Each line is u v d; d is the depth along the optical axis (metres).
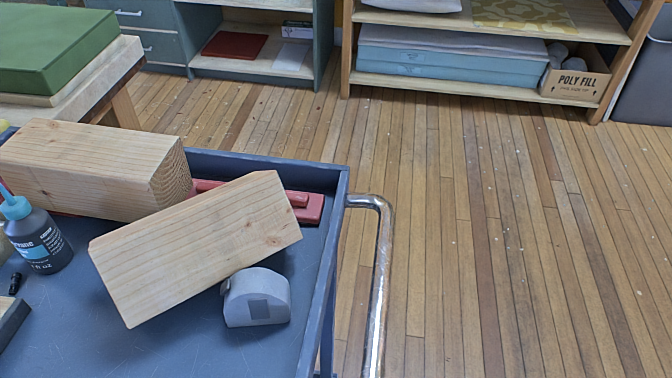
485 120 2.191
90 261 0.548
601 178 1.900
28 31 0.834
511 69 2.127
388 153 1.989
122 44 0.947
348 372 1.273
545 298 1.465
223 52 2.406
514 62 2.100
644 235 1.673
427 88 2.174
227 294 0.463
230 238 0.473
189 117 2.151
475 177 1.887
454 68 2.180
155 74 2.436
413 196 1.795
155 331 0.483
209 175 0.666
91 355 0.463
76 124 0.571
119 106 1.005
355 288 1.476
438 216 1.719
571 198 1.808
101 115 0.945
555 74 2.043
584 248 1.621
